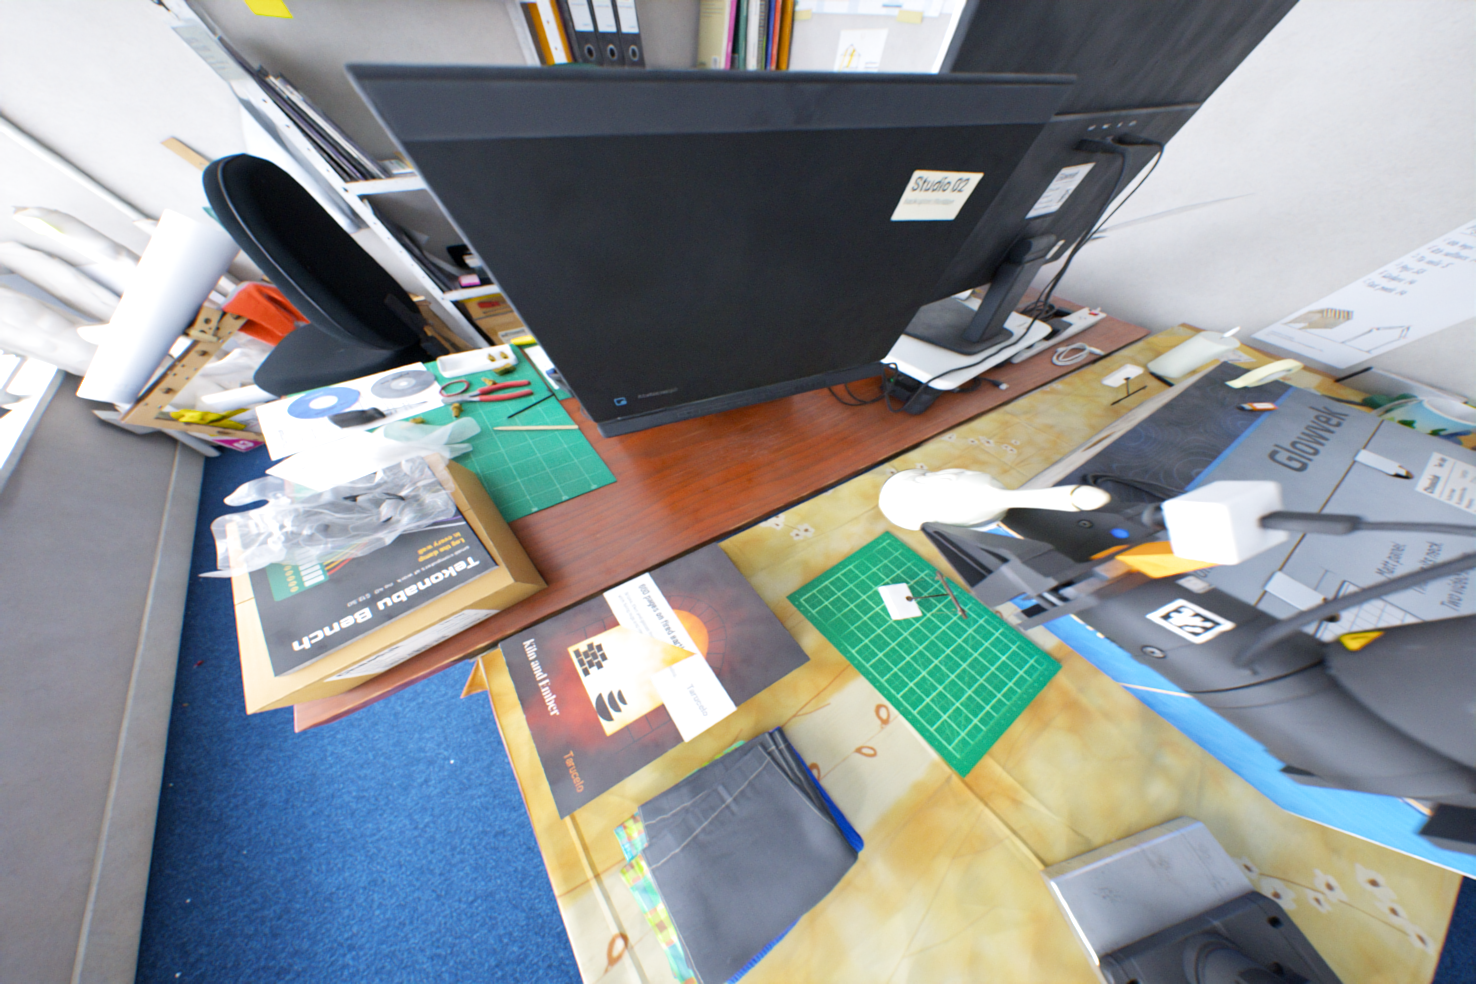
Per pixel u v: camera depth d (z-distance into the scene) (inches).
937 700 15.19
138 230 43.46
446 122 5.49
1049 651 16.66
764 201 8.33
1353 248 28.42
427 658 15.37
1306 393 21.71
